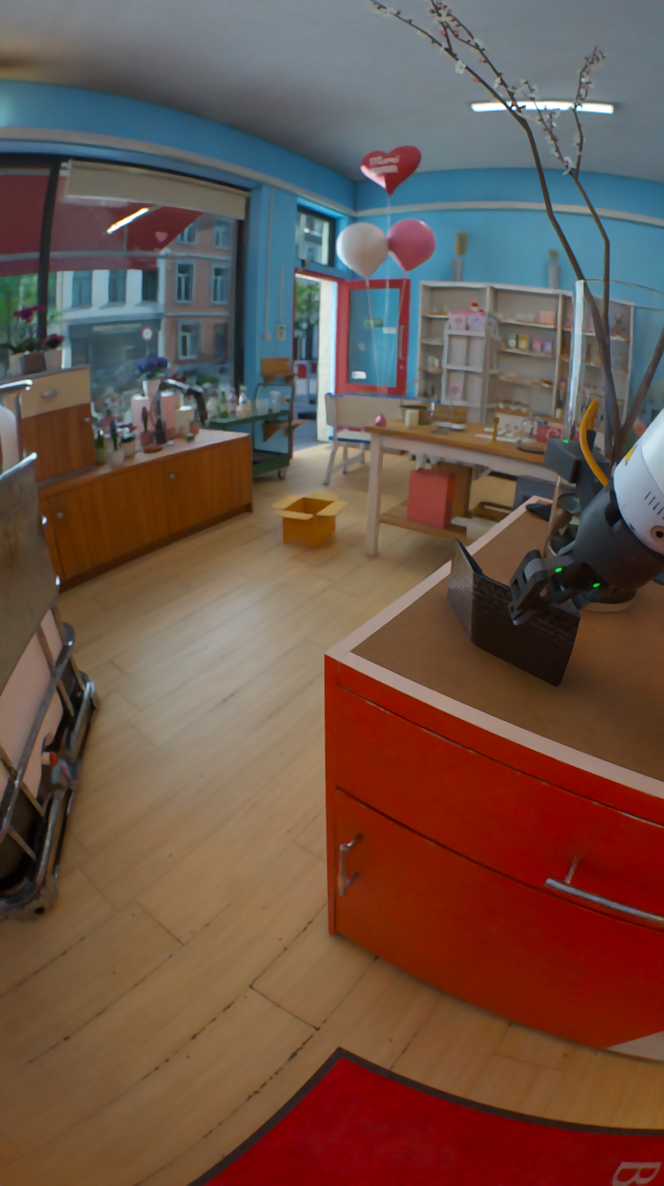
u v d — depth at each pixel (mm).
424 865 474
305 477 4356
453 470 2750
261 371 4269
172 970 675
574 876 333
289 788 1269
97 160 2056
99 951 667
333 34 1379
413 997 658
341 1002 650
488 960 479
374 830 510
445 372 2954
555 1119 272
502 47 1318
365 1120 348
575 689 389
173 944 744
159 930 772
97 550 2352
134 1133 223
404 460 5138
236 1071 451
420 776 420
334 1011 627
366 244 1904
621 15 611
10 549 929
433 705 378
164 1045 476
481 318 2682
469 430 2529
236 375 4269
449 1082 431
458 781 389
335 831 576
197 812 1148
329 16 1175
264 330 4120
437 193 3946
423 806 434
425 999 651
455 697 387
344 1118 354
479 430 2563
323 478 4335
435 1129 312
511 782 350
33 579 1060
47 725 1075
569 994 395
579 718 353
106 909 788
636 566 257
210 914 847
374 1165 229
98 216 3075
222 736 1448
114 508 2387
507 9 906
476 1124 309
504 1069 440
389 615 510
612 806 293
